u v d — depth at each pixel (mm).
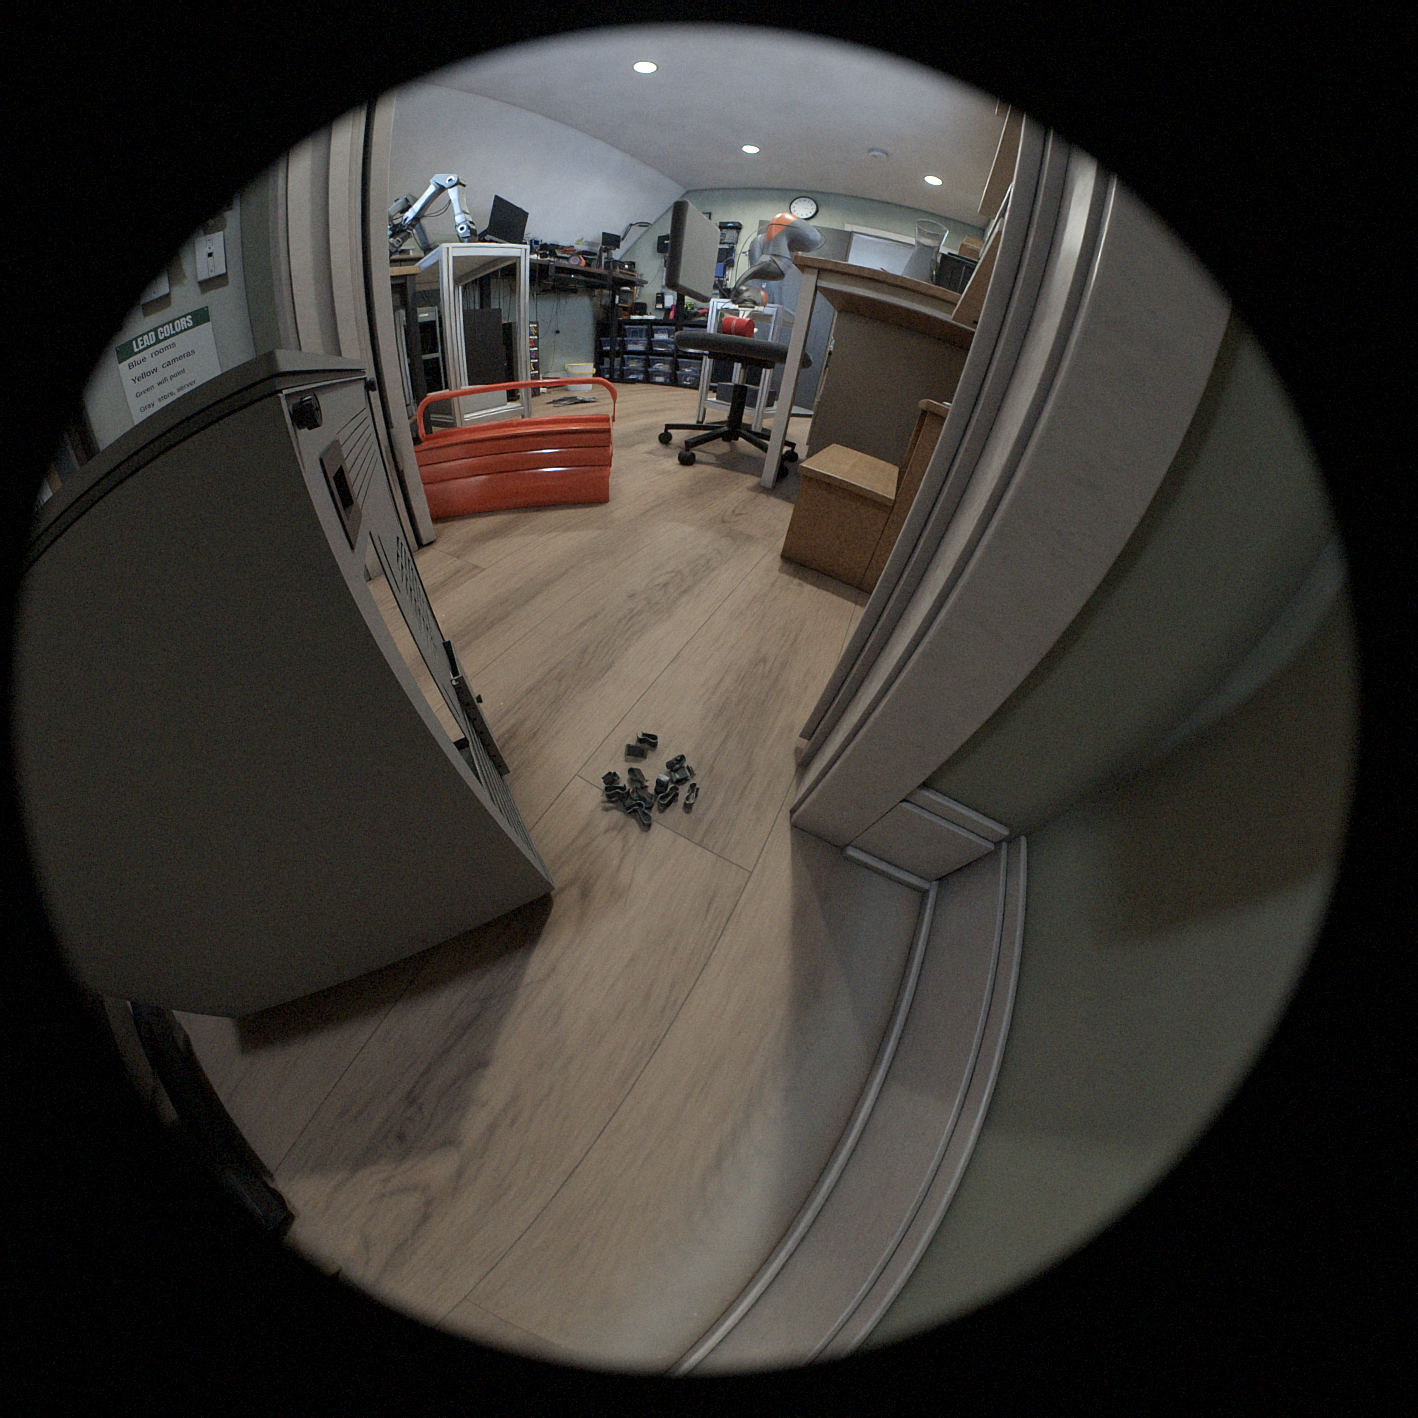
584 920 328
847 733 308
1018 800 251
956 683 210
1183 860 96
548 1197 143
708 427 1318
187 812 65
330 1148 108
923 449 520
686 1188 165
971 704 212
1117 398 69
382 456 179
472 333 1630
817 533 739
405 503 672
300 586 66
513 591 644
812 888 369
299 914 135
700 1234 130
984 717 212
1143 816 142
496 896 266
